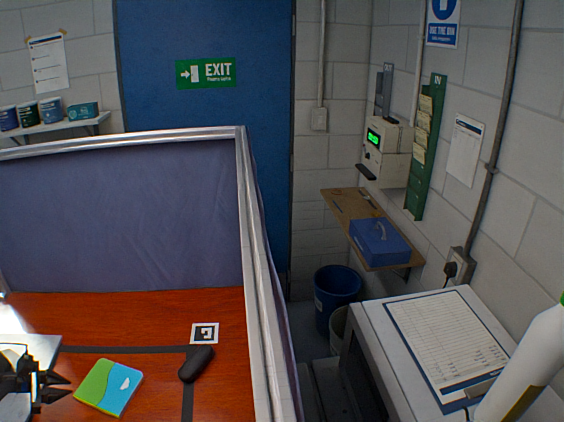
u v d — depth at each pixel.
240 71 1.601
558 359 0.358
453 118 1.041
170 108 1.630
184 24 1.449
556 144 0.636
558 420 0.478
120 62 1.477
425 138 1.154
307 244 2.147
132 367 0.900
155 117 1.638
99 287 1.177
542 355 0.369
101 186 1.000
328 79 1.682
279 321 0.389
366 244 1.268
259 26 1.510
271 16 1.494
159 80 1.555
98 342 0.970
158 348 0.973
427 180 1.218
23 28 1.284
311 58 1.619
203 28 1.473
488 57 0.822
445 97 1.069
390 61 1.436
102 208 1.034
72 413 0.733
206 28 1.476
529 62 0.676
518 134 0.758
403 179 1.389
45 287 1.139
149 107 1.609
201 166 1.022
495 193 0.874
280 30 1.533
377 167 1.375
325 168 1.918
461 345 0.660
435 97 1.122
